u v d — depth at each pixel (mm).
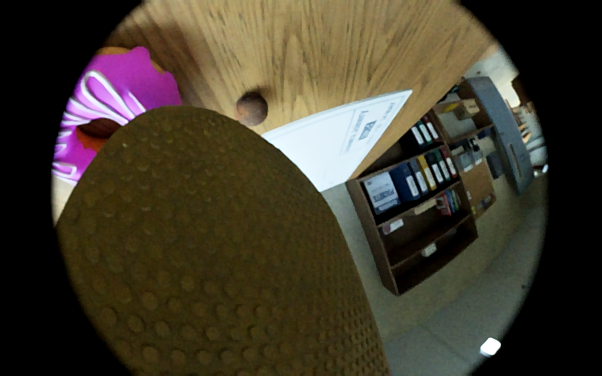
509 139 1479
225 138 59
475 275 1465
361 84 151
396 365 1015
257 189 57
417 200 1573
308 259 54
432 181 1349
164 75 56
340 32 85
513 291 773
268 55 90
